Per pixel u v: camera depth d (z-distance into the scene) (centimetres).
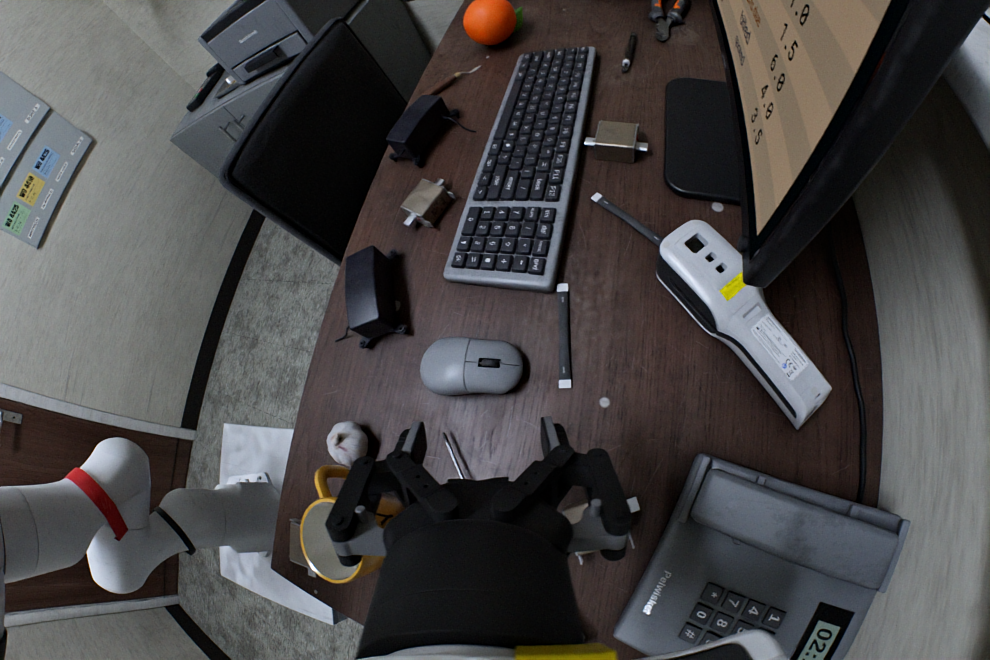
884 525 16.8
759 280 22.5
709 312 30.2
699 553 25.0
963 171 14.1
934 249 19.0
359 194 69.4
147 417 124.0
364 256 43.1
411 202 46.9
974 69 7.9
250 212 176.6
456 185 49.6
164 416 133.2
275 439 68.2
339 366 45.1
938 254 18.5
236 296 171.4
